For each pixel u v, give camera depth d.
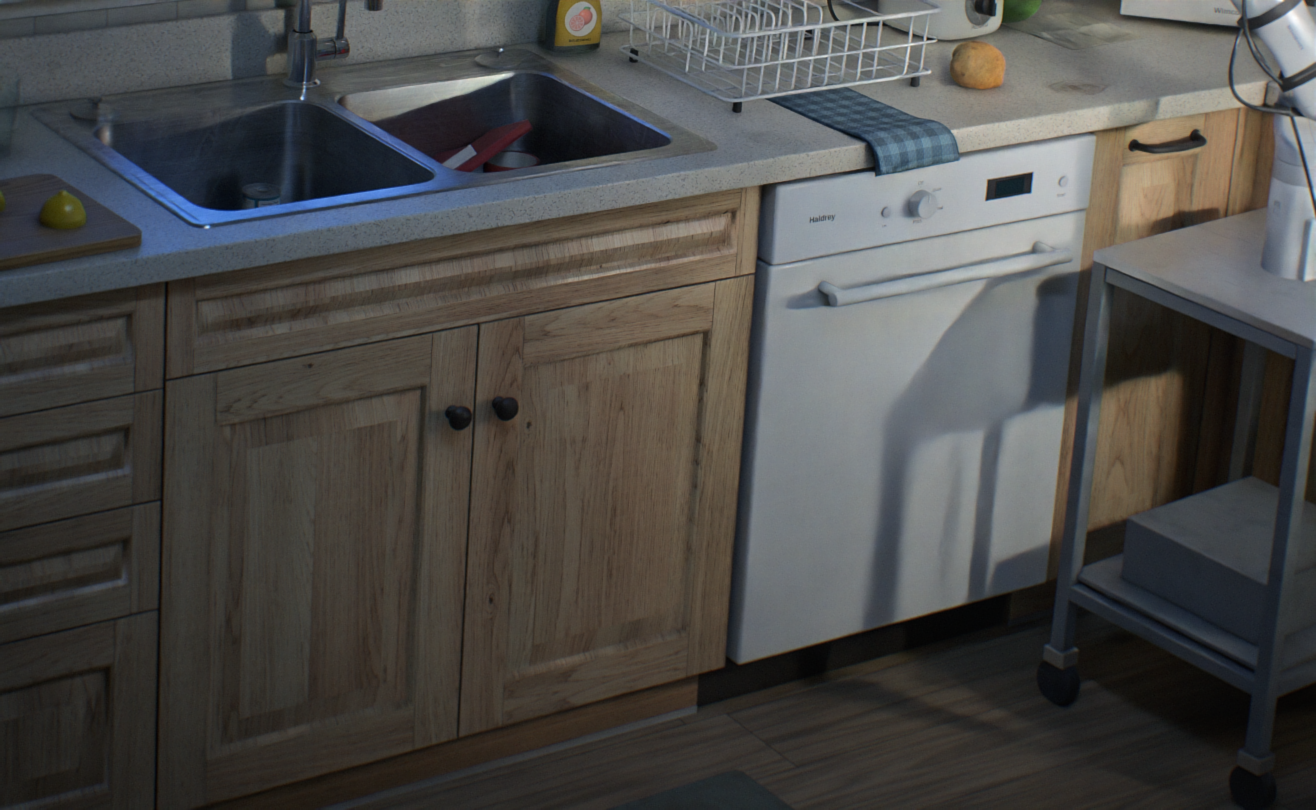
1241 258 4.565
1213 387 5.020
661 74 4.669
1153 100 4.716
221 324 3.915
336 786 4.301
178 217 3.925
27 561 3.854
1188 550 4.576
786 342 4.437
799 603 4.594
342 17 4.493
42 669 3.900
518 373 4.202
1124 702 4.771
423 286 4.075
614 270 4.251
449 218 4.030
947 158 4.465
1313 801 4.516
